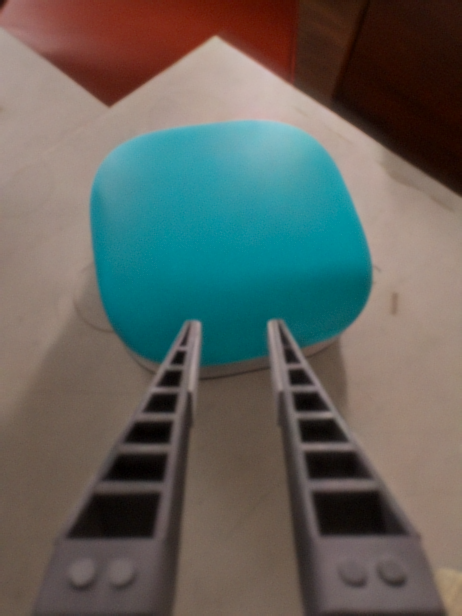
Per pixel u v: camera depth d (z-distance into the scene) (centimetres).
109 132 28.3
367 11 34.7
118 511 9.2
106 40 68.7
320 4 155.8
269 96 30.5
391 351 23.4
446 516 20.2
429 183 28.2
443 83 34.2
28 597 18.0
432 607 6.9
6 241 24.7
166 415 10.9
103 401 21.4
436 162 39.2
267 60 70.1
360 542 7.8
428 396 22.5
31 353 22.2
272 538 19.4
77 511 8.5
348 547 7.8
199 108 29.7
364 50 36.9
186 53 68.7
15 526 19.0
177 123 29.0
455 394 22.6
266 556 19.1
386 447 21.3
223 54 32.0
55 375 21.8
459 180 38.8
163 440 11.2
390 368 23.0
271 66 69.7
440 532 19.9
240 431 21.2
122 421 21.1
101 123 28.6
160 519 8.3
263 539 19.4
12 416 20.9
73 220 25.5
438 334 23.9
